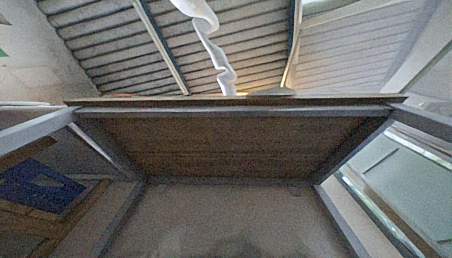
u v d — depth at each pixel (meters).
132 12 1.413
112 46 1.607
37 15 1.346
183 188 0.663
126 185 0.687
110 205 0.599
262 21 1.531
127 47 1.642
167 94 2.085
